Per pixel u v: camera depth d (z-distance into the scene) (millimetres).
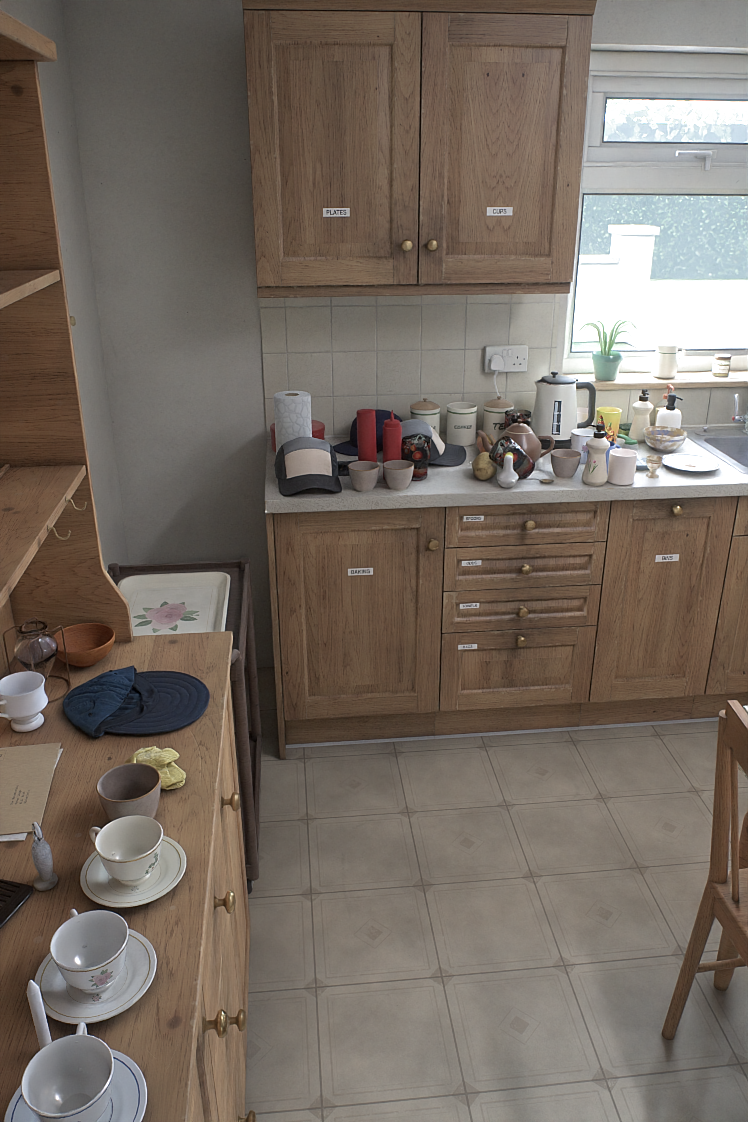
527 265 2597
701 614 2814
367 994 2047
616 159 2946
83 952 1040
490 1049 1914
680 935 2200
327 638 2715
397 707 2841
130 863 1125
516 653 2810
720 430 3124
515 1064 1880
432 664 2789
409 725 2951
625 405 3128
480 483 2601
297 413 2642
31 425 1594
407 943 2185
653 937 2195
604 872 2404
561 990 2053
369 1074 1861
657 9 2637
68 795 1345
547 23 2344
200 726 1515
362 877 2393
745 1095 1807
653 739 2971
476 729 2985
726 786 1647
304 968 2116
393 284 2602
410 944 2182
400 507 2522
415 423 2739
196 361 2926
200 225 2758
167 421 2997
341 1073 1863
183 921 1117
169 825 1283
